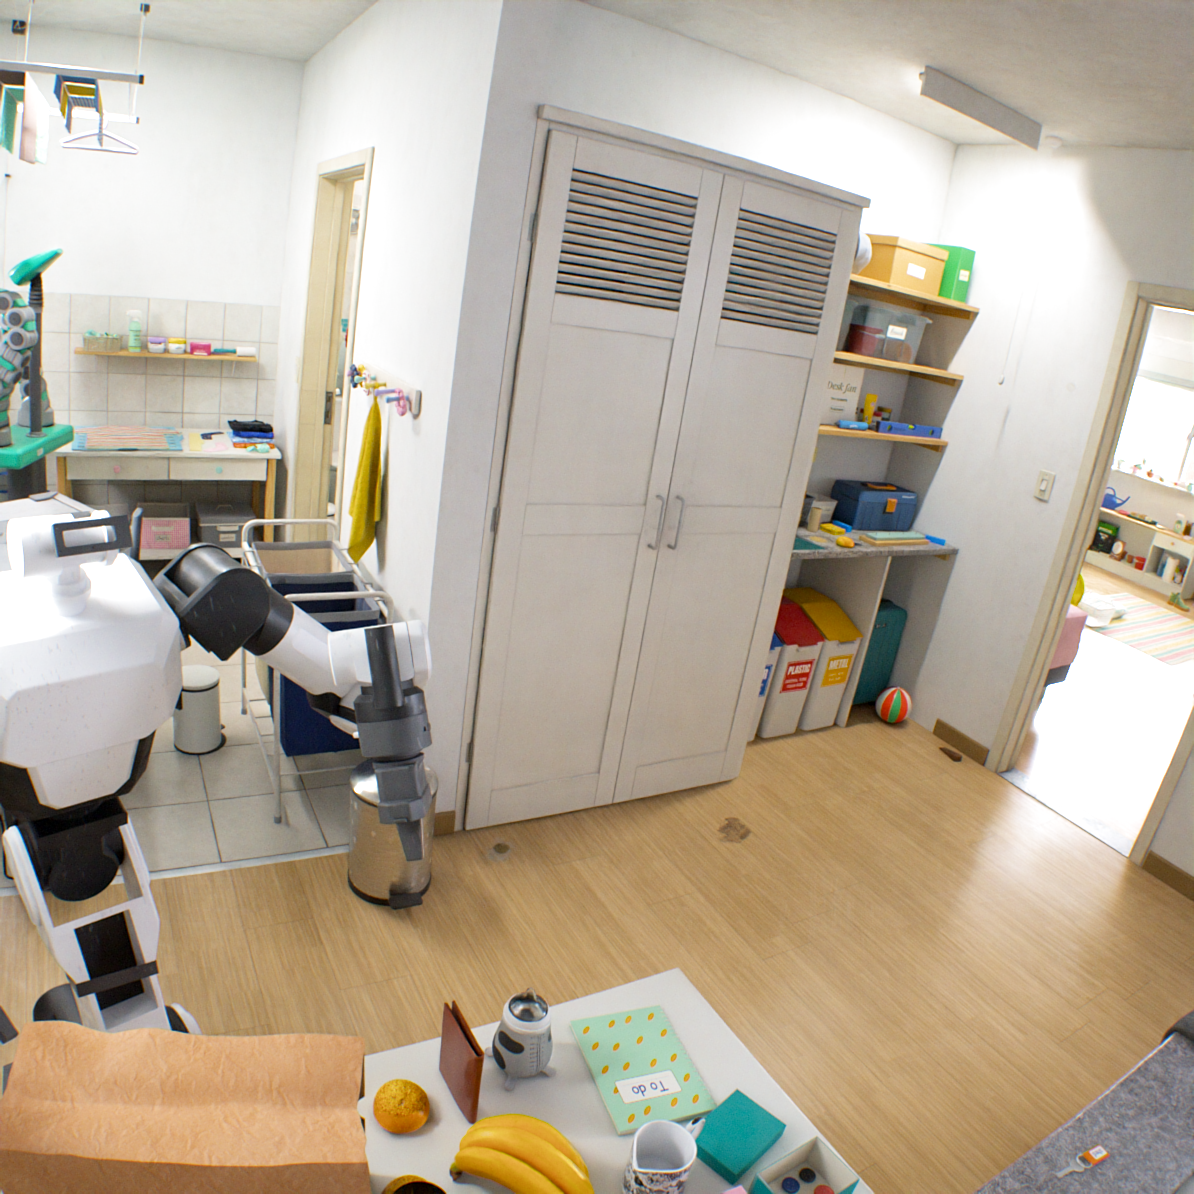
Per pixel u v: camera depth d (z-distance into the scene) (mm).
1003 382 3636
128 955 1122
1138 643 5920
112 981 1054
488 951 2287
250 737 3075
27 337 2940
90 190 3792
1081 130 2989
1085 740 4192
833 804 3302
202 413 4468
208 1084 737
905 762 3715
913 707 4139
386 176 2764
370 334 2924
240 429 4156
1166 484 7727
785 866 2874
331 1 2955
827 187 2588
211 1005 1909
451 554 2429
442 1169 935
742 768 3469
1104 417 3222
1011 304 3572
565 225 2230
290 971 2075
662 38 2883
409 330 2552
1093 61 2245
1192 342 7472
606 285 2358
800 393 2844
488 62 2021
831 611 3880
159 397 4322
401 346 2621
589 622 2738
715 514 2833
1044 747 4050
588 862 2742
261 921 2221
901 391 4103
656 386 2555
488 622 2543
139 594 978
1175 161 2871
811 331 2786
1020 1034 2211
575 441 2484
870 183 3571
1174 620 6701
